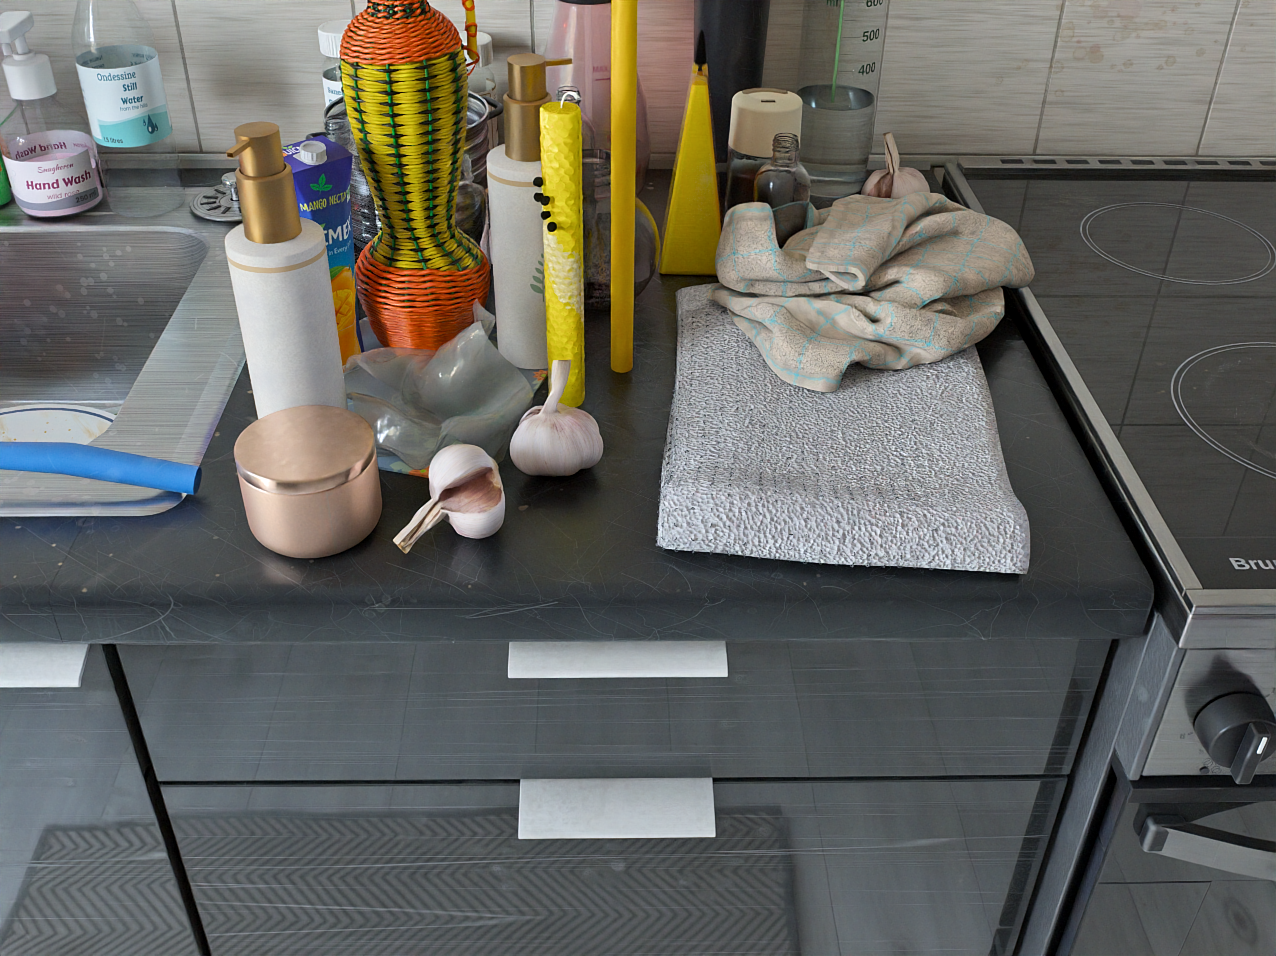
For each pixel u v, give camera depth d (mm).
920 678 785
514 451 771
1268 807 777
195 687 778
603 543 740
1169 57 1146
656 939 937
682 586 711
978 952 954
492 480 730
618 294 858
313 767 822
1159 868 810
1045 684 790
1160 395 849
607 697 789
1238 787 766
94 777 815
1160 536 724
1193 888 823
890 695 793
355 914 913
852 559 712
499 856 877
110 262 1088
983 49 1139
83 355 1133
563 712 796
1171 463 785
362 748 812
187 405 850
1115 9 1120
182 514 758
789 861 886
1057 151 1196
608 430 835
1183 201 1108
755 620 719
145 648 758
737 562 727
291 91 1150
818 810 855
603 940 936
